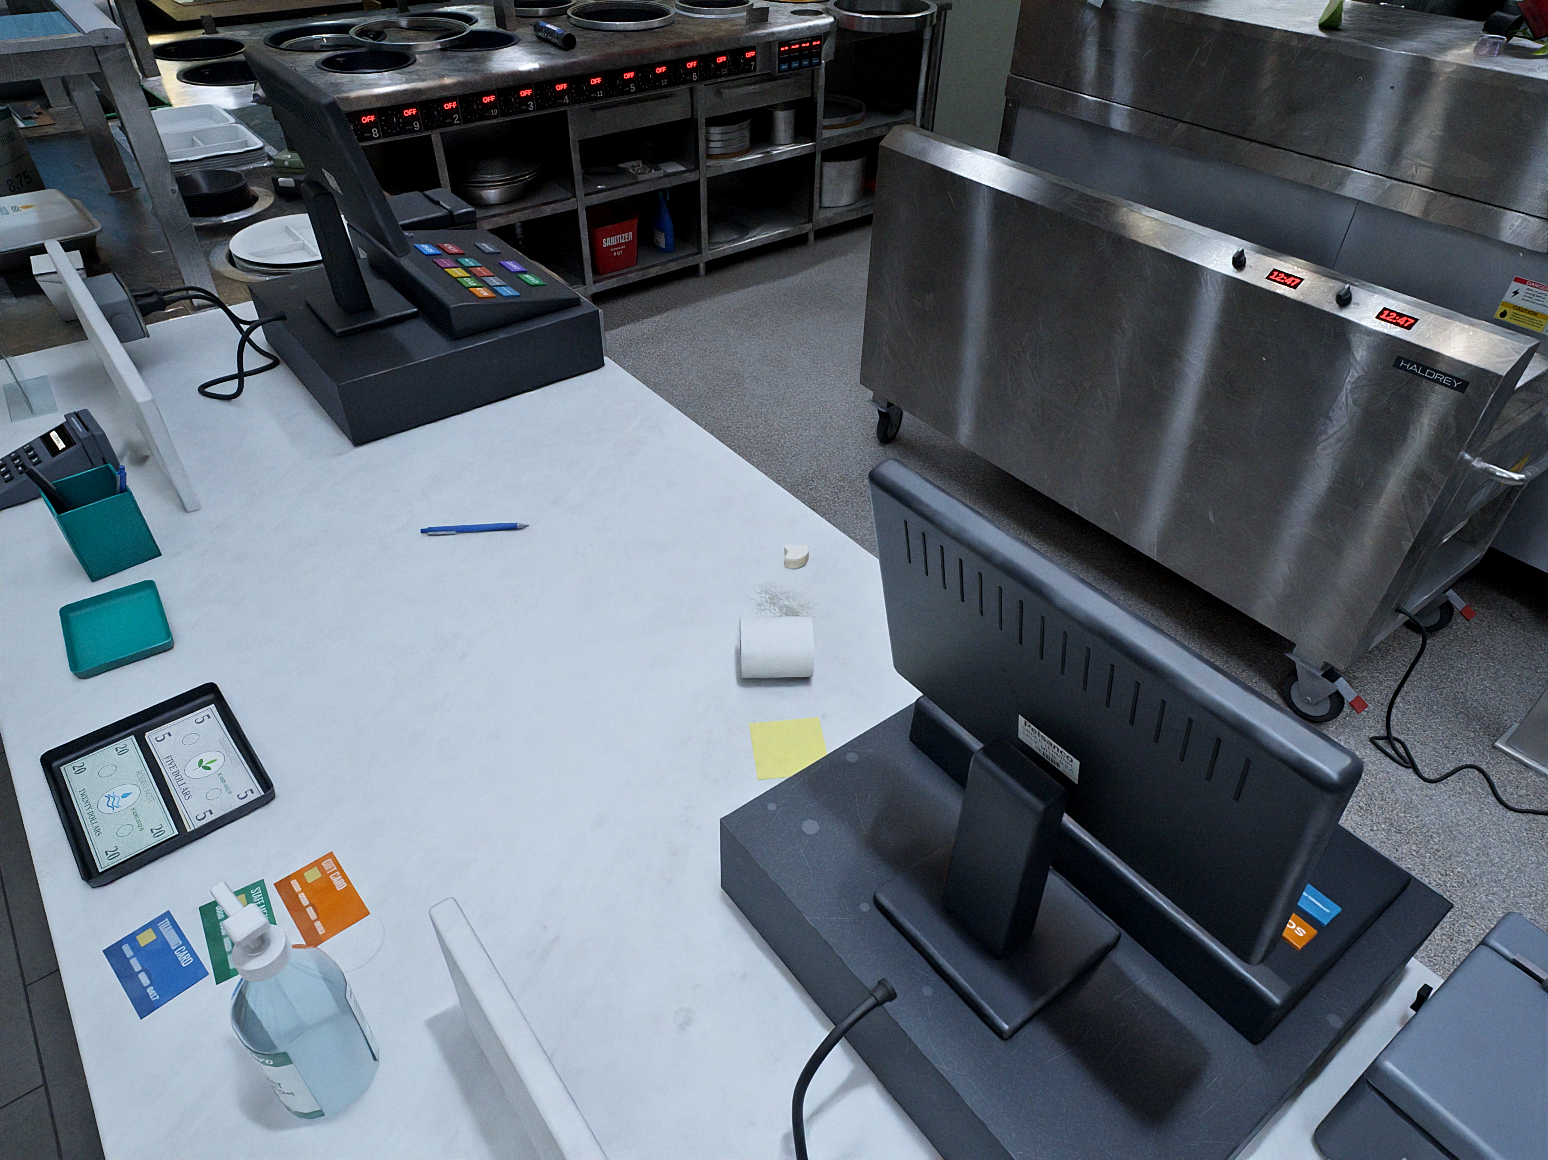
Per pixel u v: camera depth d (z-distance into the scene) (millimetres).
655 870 934
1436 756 2176
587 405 1579
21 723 1064
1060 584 554
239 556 1280
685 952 872
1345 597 2018
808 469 2996
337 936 880
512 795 998
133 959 863
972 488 2930
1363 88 2279
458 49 3274
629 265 3843
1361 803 2077
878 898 780
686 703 1095
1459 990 714
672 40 3438
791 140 3998
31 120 2620
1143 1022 721
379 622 1189
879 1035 750
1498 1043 686
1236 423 2060
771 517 1358
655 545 1308
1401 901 801
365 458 1456
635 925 891
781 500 1389
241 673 1123
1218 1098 682
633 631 1182
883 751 909
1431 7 3623
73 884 918
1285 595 2124
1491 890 1927
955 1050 703
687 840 960
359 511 1357
